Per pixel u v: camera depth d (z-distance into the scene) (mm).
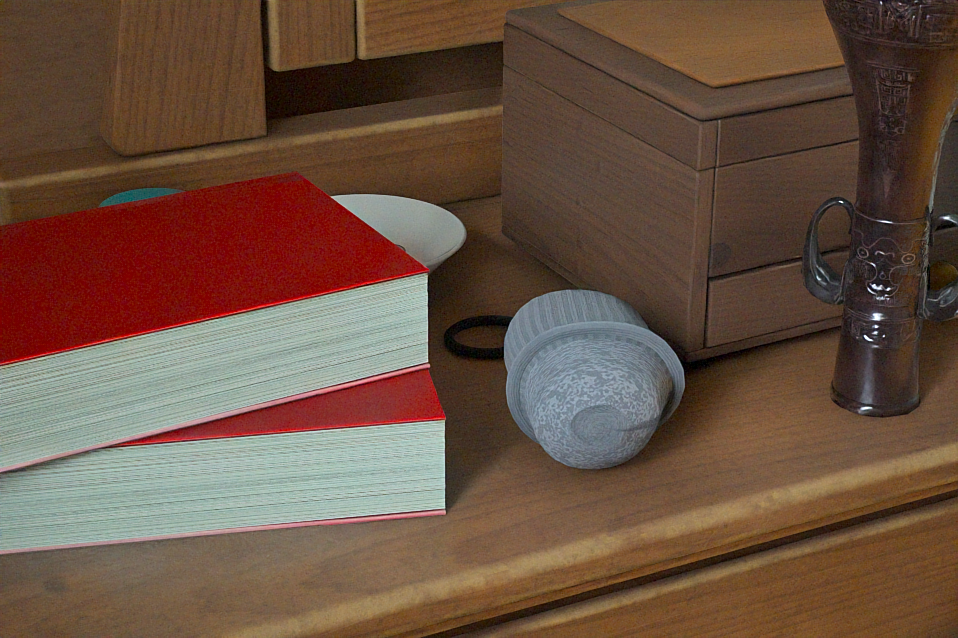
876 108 763
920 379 854
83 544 717
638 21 908
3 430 676
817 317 876
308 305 722
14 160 957
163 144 965
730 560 796
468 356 873
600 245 897
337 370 741
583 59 877
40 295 717
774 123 818
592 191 894
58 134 1072
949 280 878
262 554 714
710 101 804
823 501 769
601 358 744
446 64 1169
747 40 879
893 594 843
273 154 988
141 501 715
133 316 700
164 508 719
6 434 677
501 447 793
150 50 942
